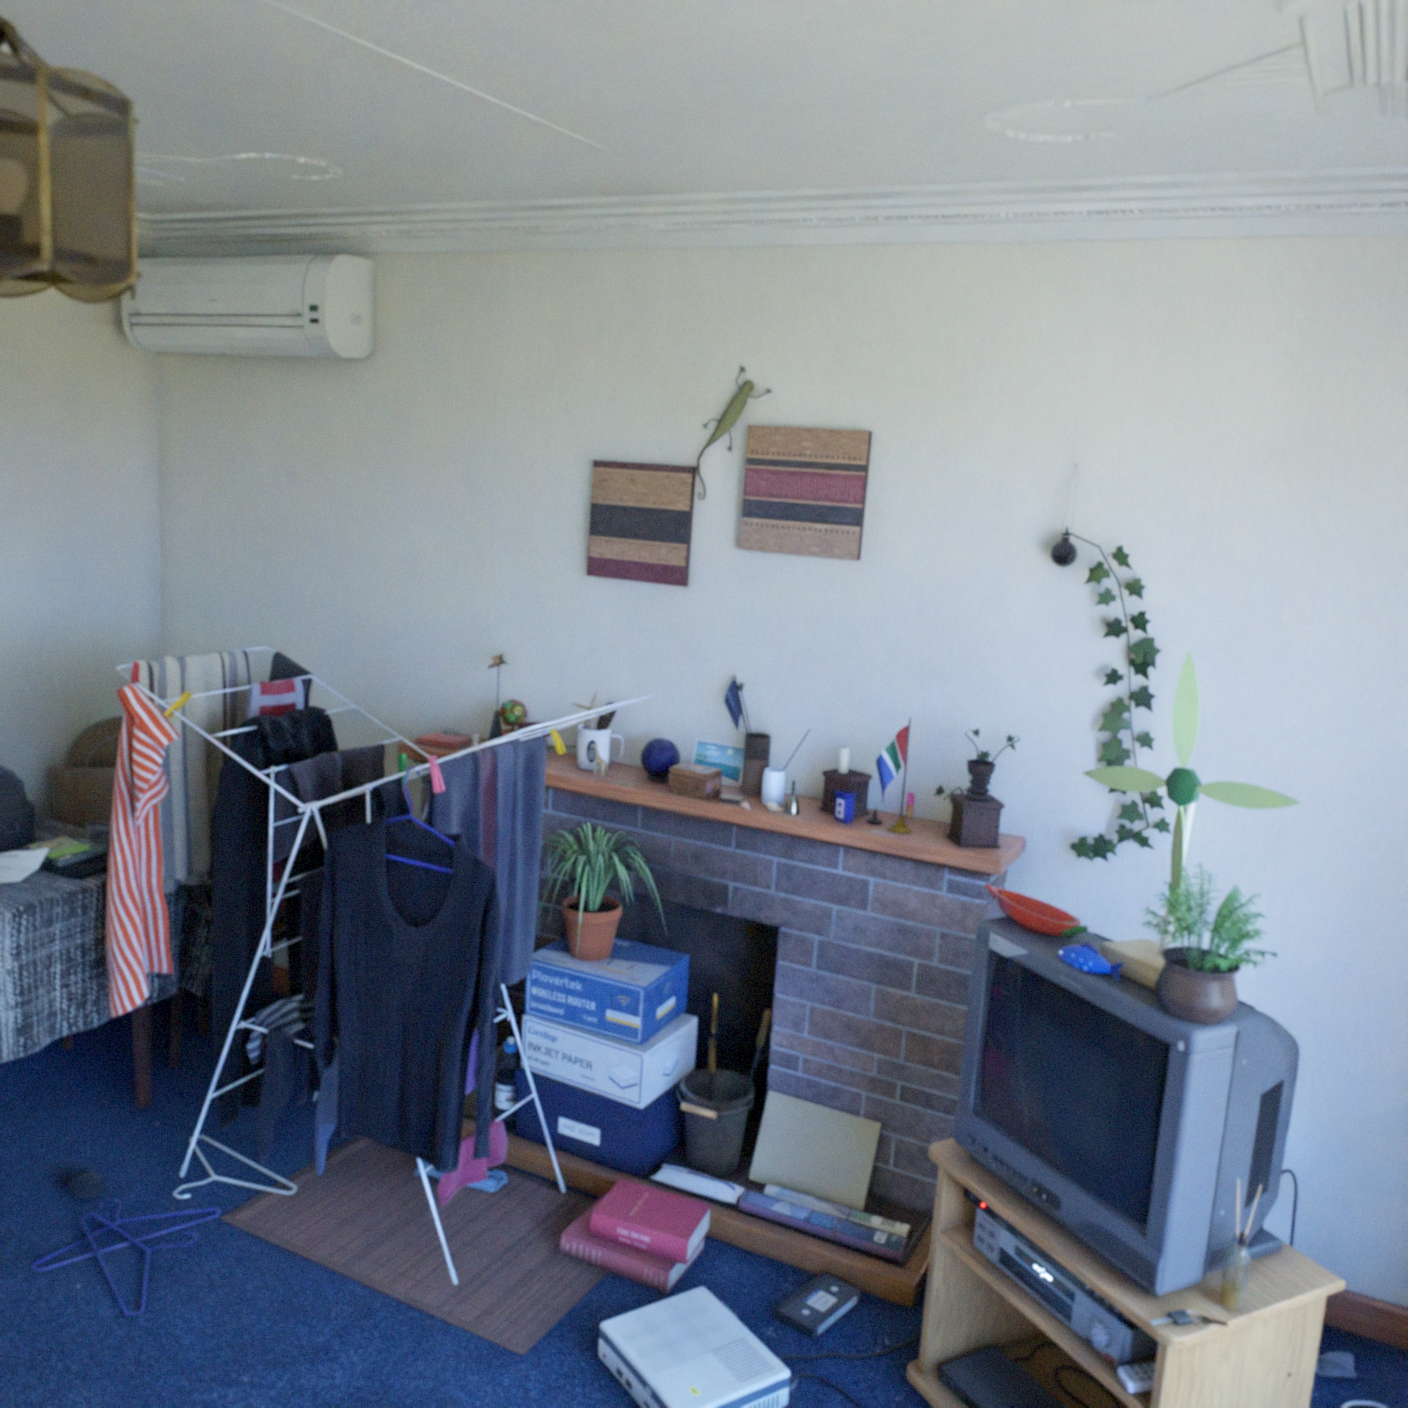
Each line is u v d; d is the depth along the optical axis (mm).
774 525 3295
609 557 3527
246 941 3216
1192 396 2840
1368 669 2753
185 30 2077
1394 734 2747
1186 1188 2061
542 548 3663
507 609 3745
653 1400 2528
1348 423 2710
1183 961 2105
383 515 3907
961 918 3066
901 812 3114
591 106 2394
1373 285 2656
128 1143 3402
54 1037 3223
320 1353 2671
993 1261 2457
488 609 3776
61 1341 2661
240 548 4192
